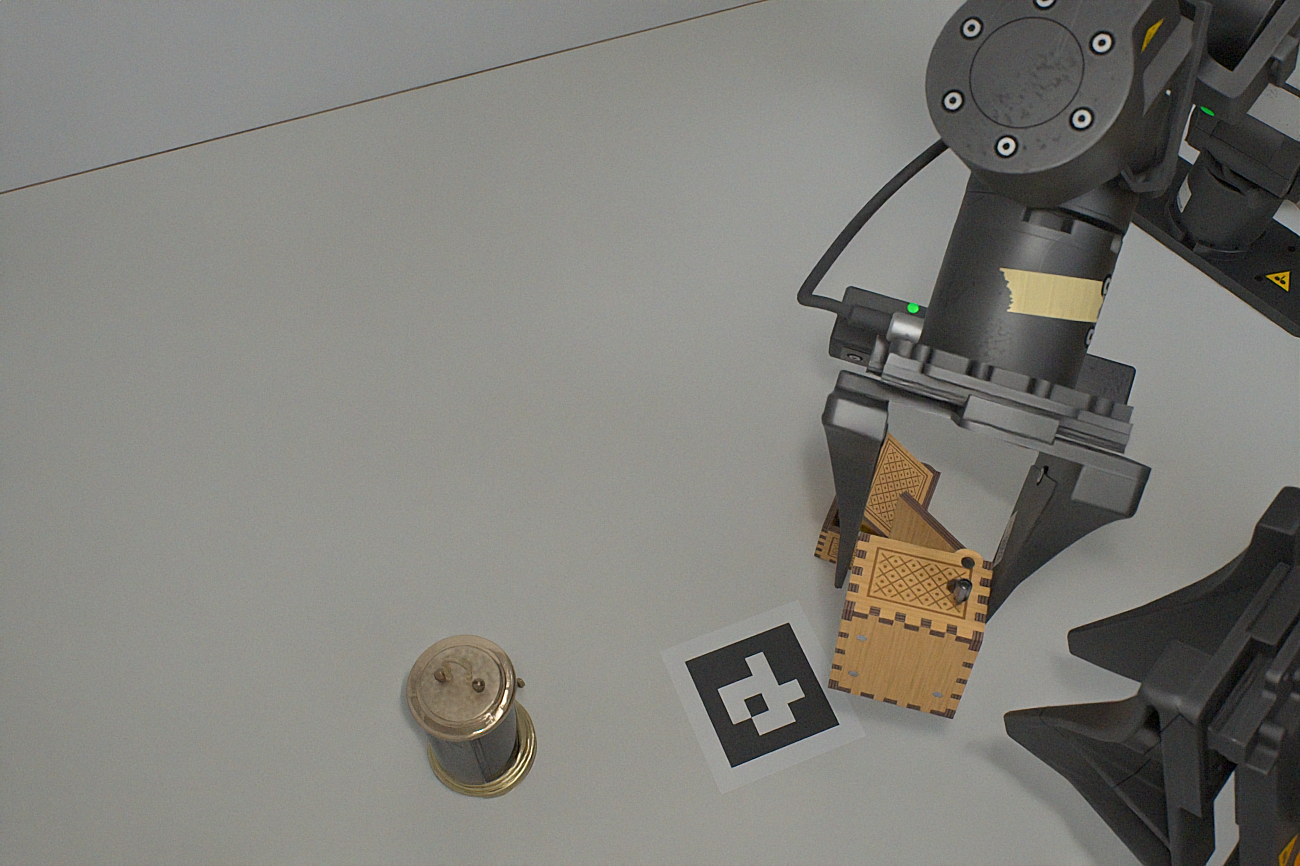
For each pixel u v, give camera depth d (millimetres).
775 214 879
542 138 916
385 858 639
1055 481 425
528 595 719
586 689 690
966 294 418
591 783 662
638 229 870
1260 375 811
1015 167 347
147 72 845
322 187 886
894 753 673
